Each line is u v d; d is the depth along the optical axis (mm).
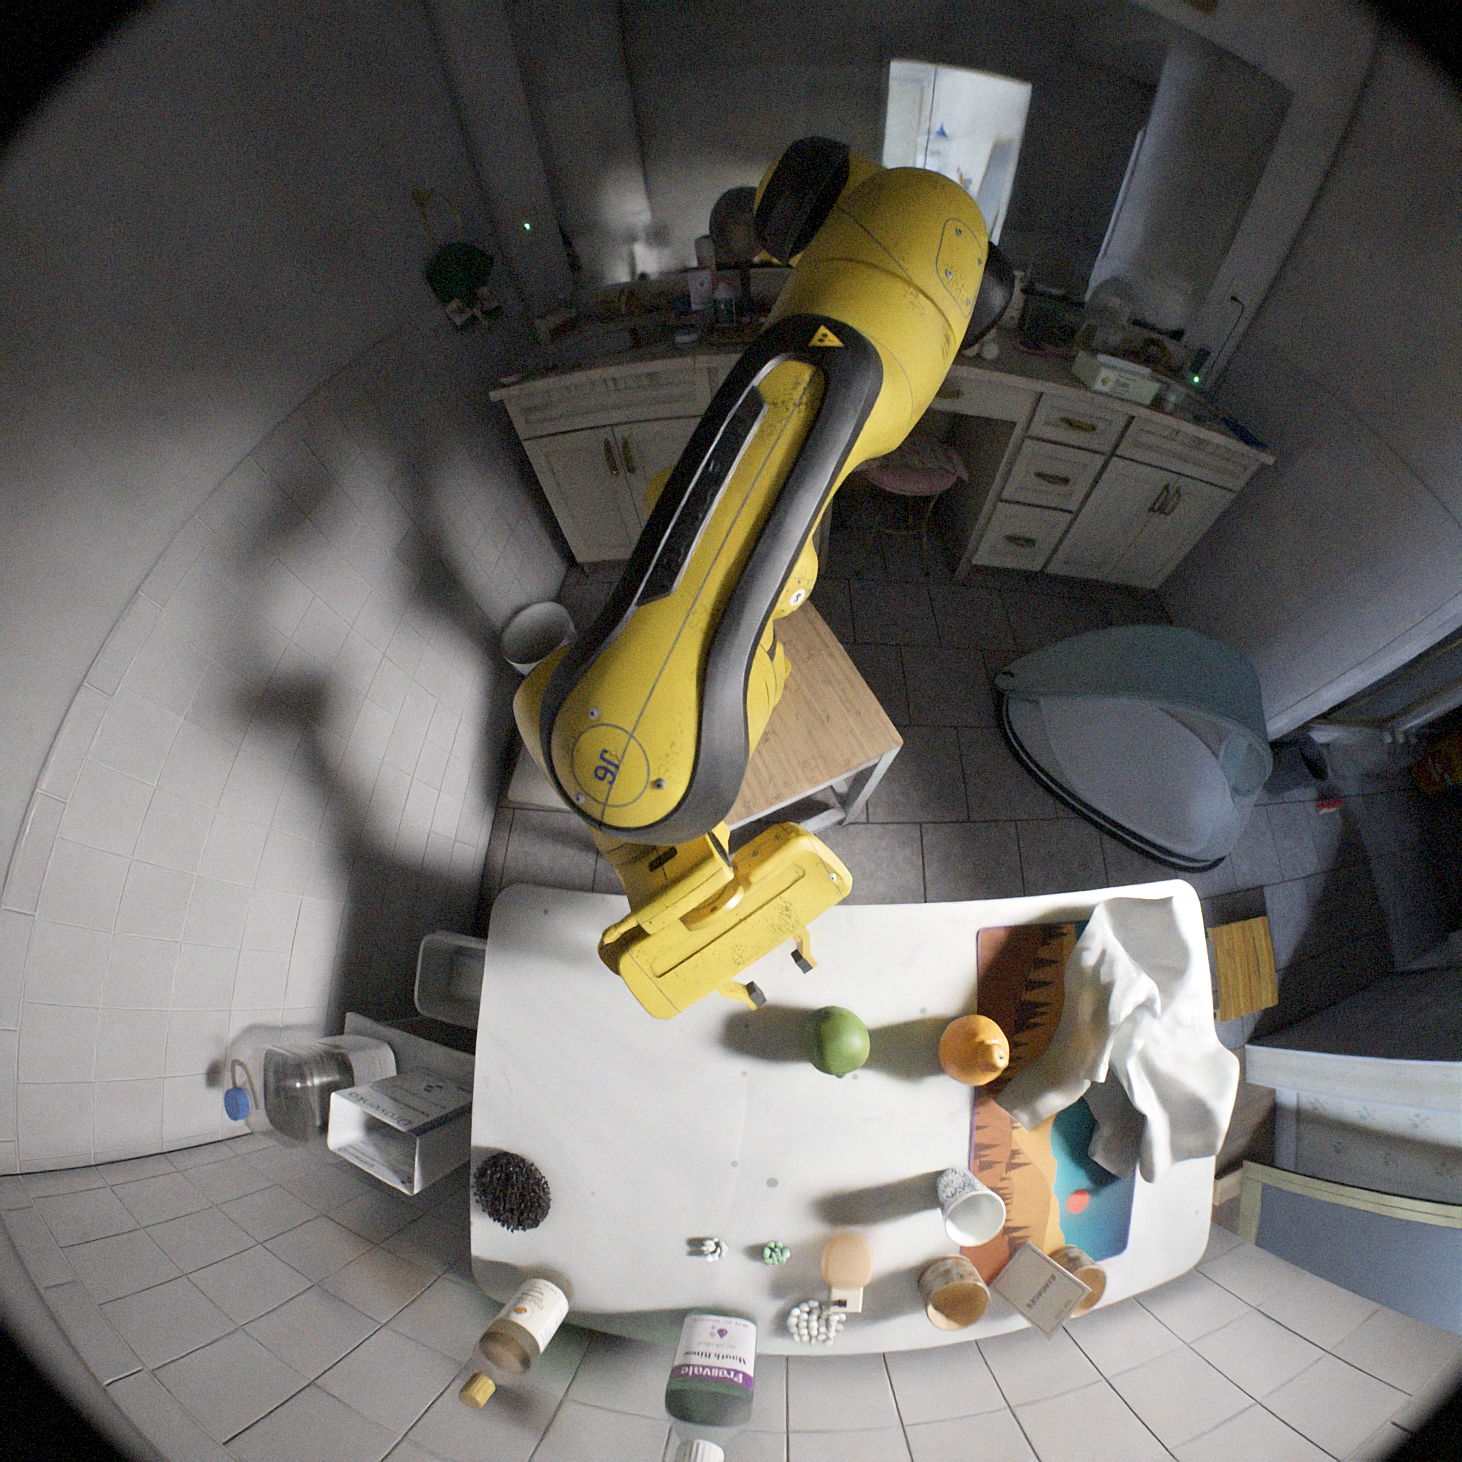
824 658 798
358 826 748
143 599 304
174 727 368
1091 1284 215
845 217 149
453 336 819
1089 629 1496
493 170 649
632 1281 276
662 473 469
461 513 1030
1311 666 854
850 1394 183
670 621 161
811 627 829
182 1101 264
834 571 1641
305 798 618
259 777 521
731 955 323
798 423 147
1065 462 1053
